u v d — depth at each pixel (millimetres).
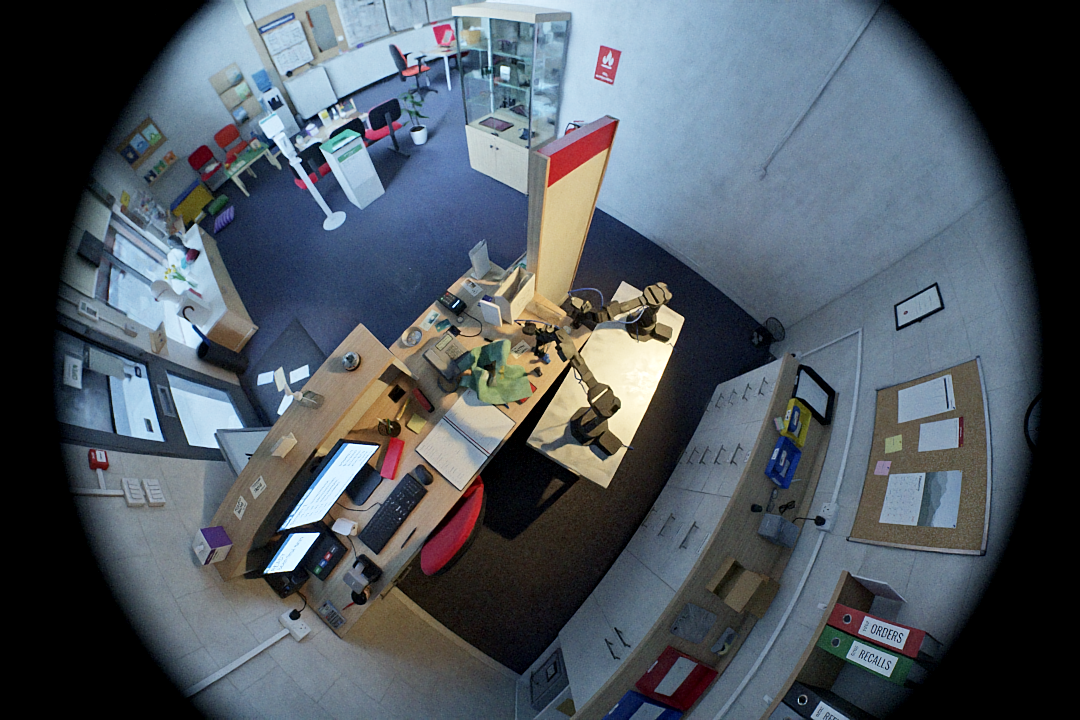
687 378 2283
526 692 1226
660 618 934
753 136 1373
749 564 1013
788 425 1236
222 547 625
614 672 862
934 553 366
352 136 1993
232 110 2201
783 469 1177
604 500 1911
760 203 1717
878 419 924
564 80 1833
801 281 1916
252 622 578
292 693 445
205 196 2544
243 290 2204
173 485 687
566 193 1113
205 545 566
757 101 1170
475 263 1438
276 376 1954
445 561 867
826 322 1768
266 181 2834
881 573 517
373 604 1254
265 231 2493
